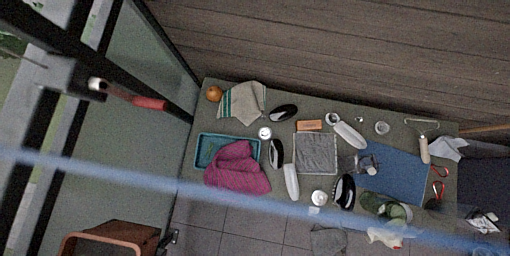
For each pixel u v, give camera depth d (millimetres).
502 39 498
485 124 1073
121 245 500
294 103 954
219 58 898
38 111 382
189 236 1358
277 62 839
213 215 1380
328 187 890
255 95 929
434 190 888
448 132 930
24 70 387
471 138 1373
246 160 862
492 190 1127
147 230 581
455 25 483
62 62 358
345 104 953
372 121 938
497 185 1108
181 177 899
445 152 887
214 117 941
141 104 498
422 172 891
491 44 521
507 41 501
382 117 941
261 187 881
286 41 674
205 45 806
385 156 908
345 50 660
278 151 861
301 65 817
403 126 935
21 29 296
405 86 824
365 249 1346
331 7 497
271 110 946
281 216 1379
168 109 815
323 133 925
